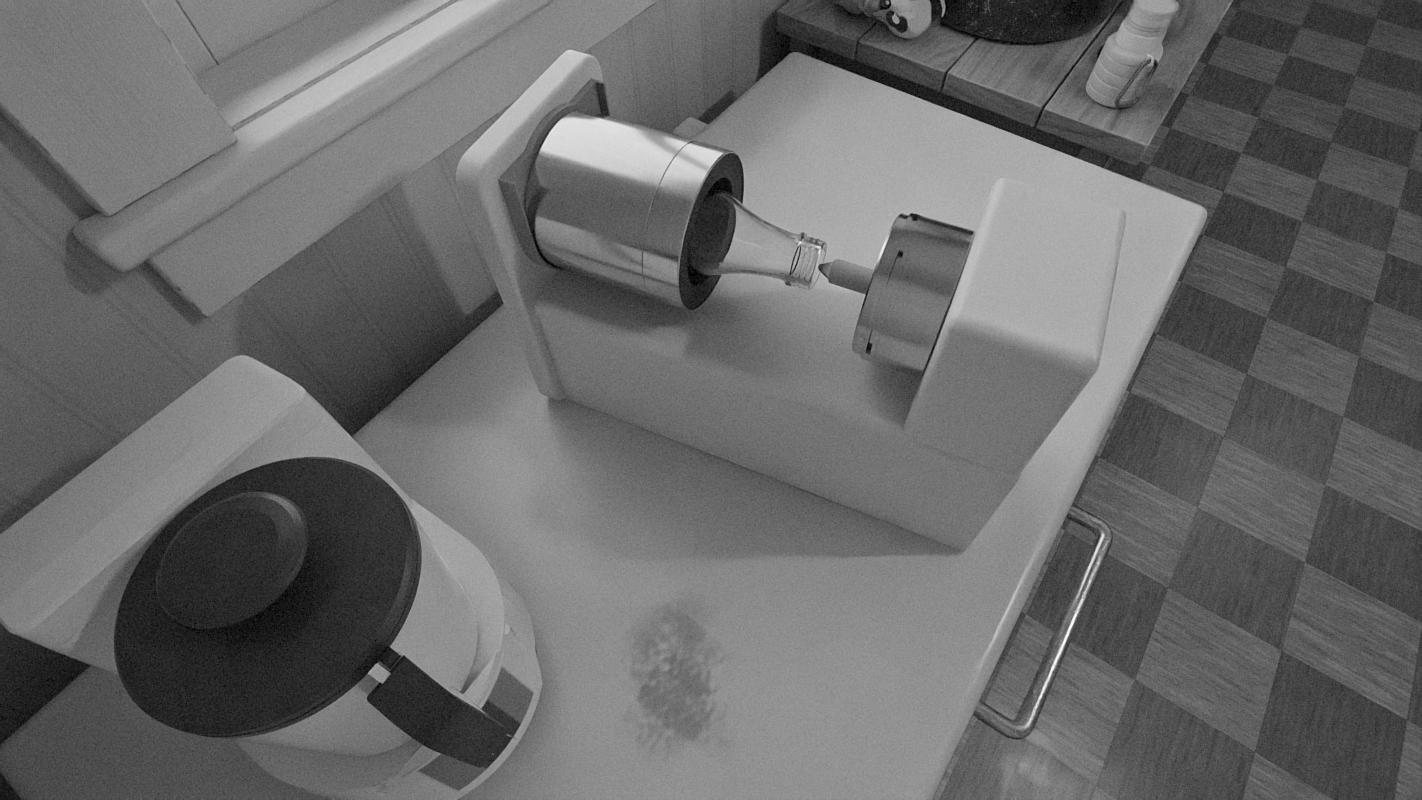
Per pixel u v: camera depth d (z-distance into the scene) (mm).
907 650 594
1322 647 1449
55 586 387
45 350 546
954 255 467
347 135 646
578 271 567
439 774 483
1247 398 1783
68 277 536
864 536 649
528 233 540
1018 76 1041
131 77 490
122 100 492
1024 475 683
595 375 661
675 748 553
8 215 489
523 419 719
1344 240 2086
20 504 585
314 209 655
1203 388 1799
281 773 464
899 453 554
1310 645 1451
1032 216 470
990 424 481
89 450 610
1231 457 1691
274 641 371
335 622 376
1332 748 1347
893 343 487
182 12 591
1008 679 1416
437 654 439
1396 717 1377
